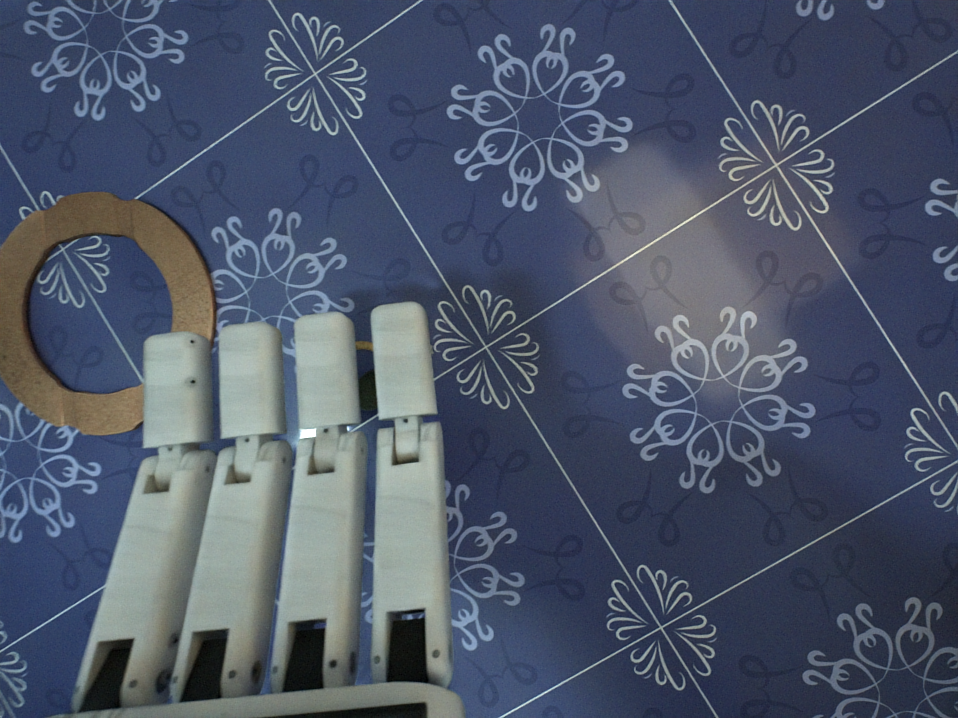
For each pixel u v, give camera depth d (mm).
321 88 194
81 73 201
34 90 202
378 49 192
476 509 193
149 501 114
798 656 185
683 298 185
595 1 185
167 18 198
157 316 201
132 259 201
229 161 197
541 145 188
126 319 202
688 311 185
